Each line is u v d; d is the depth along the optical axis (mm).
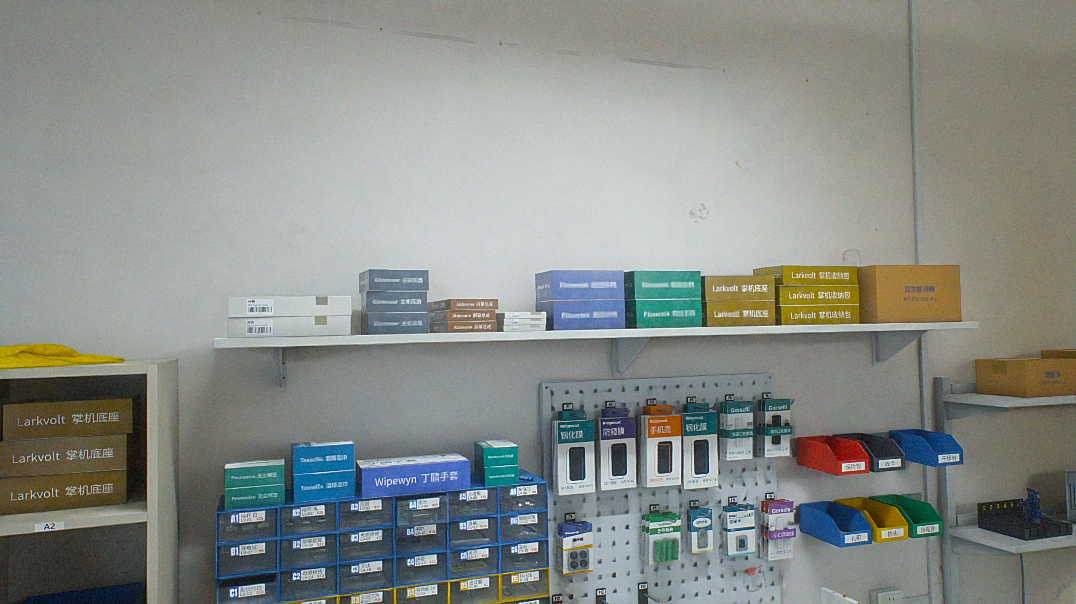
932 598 2312
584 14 2022
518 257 1943
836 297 2024
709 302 1904
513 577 1723
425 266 1865
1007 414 2448
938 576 2339
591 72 2023
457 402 1880
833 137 2267
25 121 1608
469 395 1891
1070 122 2573
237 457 1717
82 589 1606
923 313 2066
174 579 1591
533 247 1956
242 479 1564
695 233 2109
